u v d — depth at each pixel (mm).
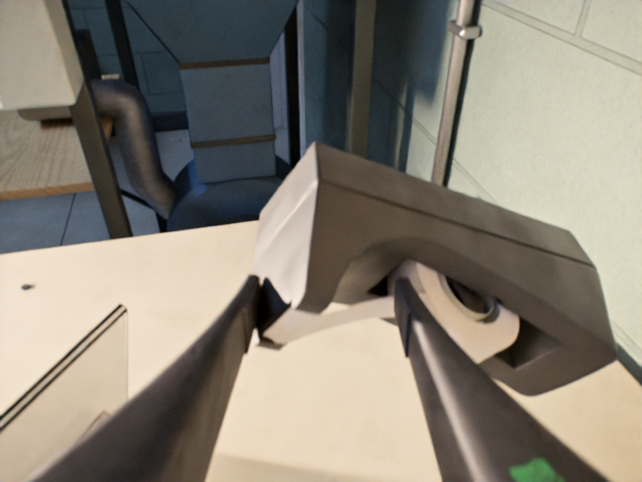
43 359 420
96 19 2275
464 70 629
